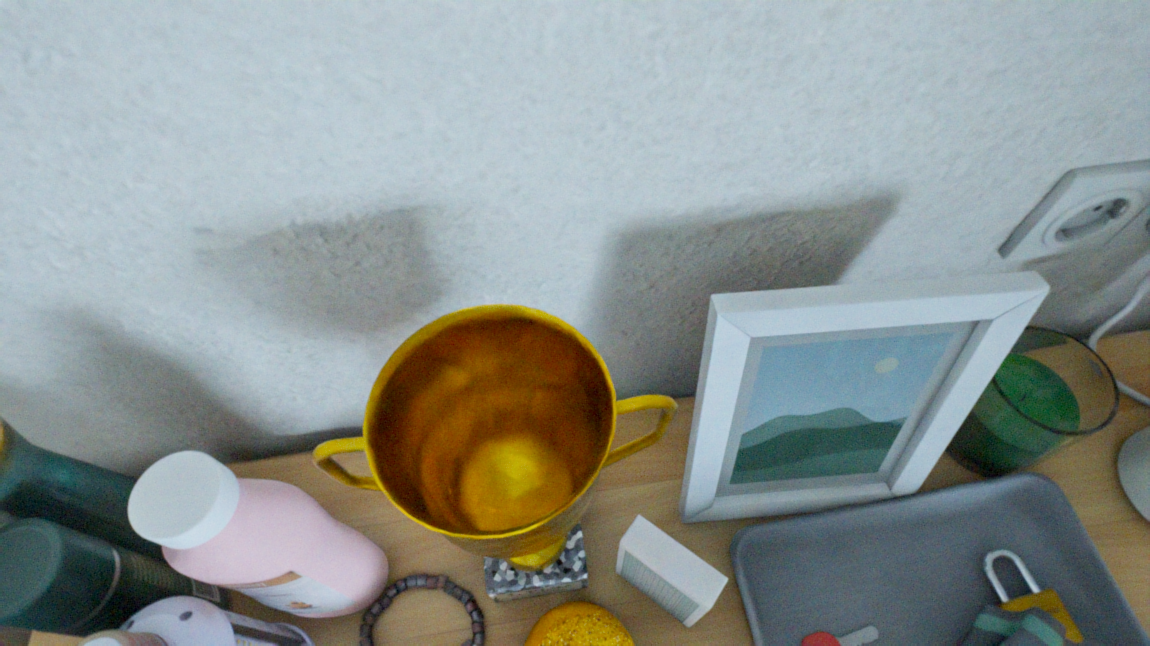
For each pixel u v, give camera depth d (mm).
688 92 279
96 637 275
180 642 304
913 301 313
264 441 511
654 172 318
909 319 322
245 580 317
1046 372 459
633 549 365
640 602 434
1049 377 458
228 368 412
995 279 319
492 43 245
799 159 326
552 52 253
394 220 320
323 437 521
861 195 359
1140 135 351
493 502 338
